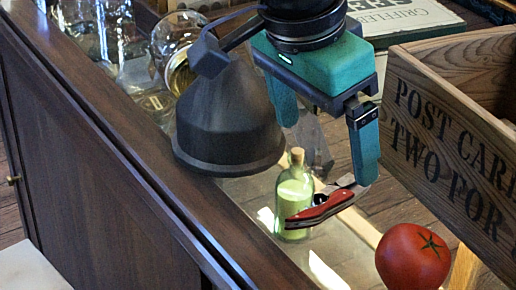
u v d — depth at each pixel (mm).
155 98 1379
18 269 887
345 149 2717
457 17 844
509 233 618
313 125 2423
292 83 603
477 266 1085
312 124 2419
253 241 680
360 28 589
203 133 725
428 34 825
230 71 714
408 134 708
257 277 646
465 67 733
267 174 2592
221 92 716
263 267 655
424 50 694
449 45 704
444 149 665
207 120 721
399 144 728
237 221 700
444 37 711
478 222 652
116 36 1609
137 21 983
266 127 733
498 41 730
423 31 819
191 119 728
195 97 729
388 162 759
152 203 759
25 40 1005
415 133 698
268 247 674
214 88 717
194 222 702
